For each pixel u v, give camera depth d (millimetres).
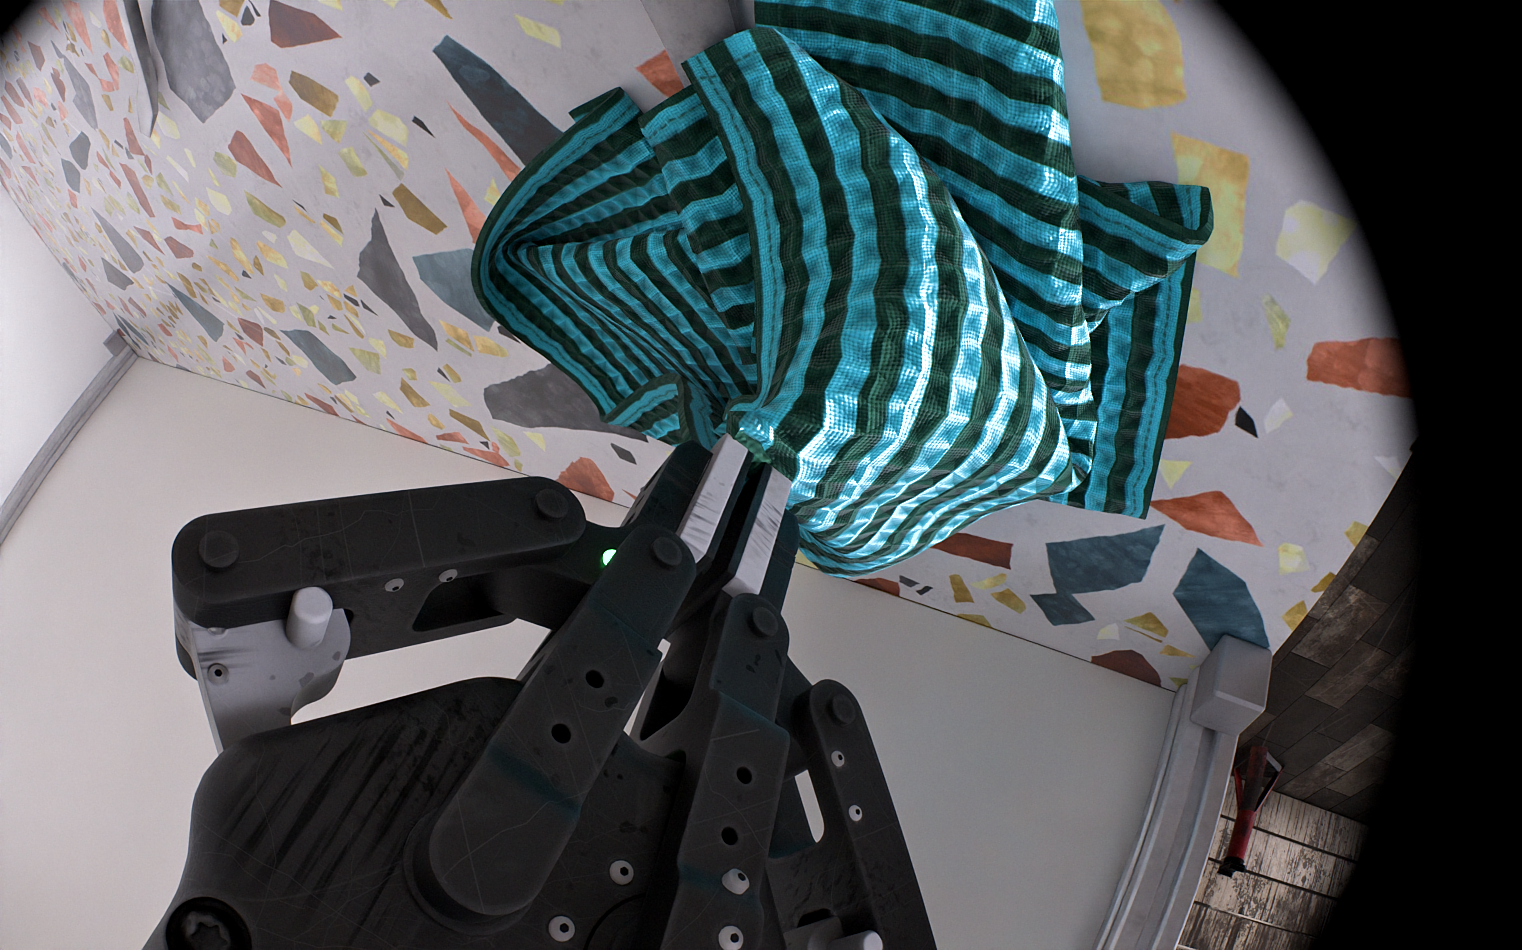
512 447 427
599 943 72
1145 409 157
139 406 782
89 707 479
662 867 78
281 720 76
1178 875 185
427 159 244
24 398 776
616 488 397
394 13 182
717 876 78
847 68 132
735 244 177
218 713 72
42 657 553
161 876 360
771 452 143
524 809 69
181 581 71
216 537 74
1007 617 286
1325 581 148
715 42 142
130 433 744
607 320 264
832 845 100
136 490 648
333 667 83
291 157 283
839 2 118
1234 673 190
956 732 280
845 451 143
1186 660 228
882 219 136
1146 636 235
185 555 73
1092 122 111
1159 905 185
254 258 398
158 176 367
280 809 64
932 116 127
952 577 288
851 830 98
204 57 238
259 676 77
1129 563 213
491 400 390
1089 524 212
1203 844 185
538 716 79
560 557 107
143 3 213
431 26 182
